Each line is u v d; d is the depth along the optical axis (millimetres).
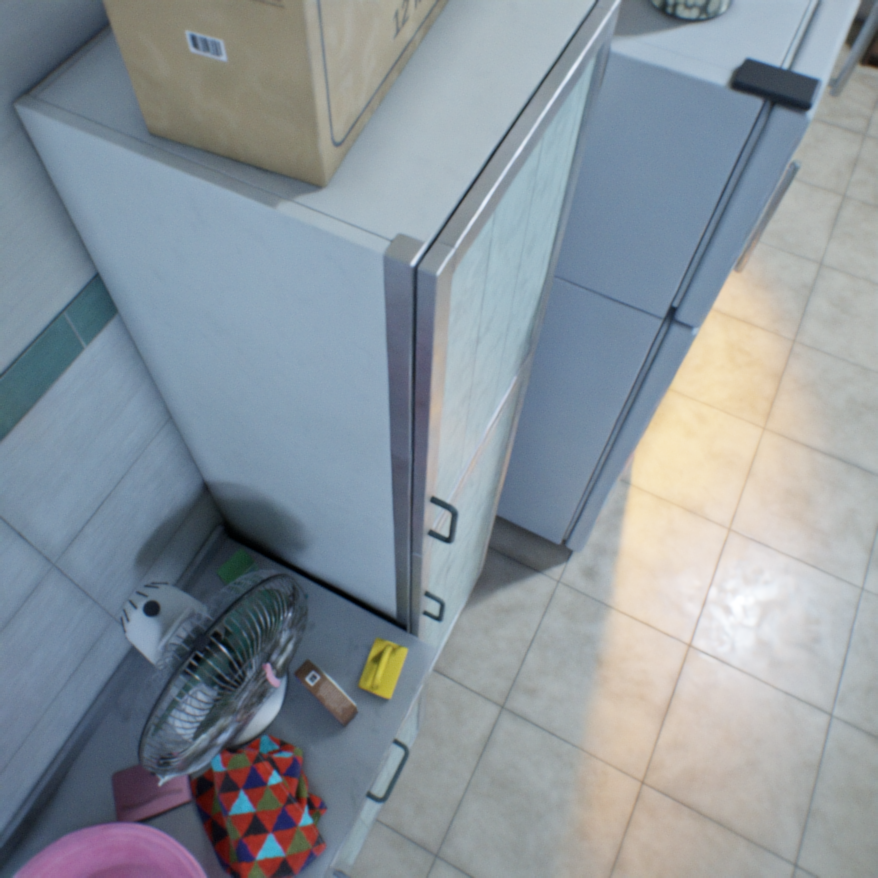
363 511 1092
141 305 907
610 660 2218
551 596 2311
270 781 1248
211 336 881
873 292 2890
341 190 645
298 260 674
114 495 1121
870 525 2426
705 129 1077
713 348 2762
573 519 2204
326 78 577
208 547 1469
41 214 787
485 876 1952
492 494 1703
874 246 3004
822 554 2378
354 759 1331
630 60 1052
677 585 2329
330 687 1341
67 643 1173
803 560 2368
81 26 736
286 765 1276
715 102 1040
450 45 741
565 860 1970
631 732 2122
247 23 538
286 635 1109
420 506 985
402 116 691
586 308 1476
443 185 648
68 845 1178
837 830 2004
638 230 1271
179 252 765
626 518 2436
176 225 727
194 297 825
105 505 1110
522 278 962
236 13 535
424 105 698
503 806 2031
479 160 663
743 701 2163
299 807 1246
